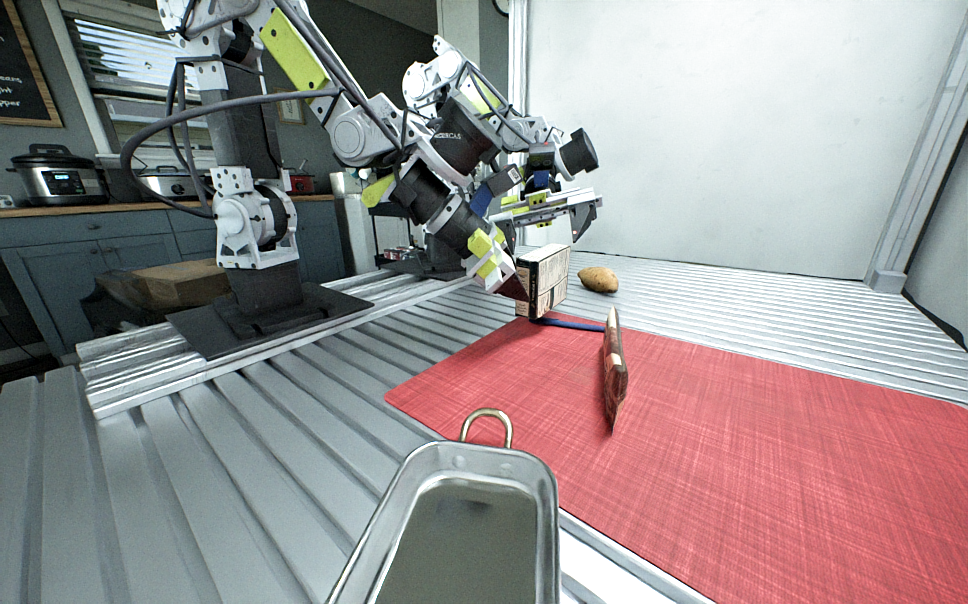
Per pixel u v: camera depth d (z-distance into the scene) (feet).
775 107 2.370
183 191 7.385
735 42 2.420
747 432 0.977
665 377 1.258
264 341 1.404
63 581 0.651
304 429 1.093
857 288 2.212
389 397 1.183
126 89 7.434
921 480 0.810
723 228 2.767
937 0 1.865
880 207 2.214
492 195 1.328
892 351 1.408
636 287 2.330
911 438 0.939
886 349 1.425
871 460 0.871
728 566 0.642
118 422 1.099
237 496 0.867
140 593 0.629
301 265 9.444
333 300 1.856
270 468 0.902
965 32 1.757
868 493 0.781
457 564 0.659
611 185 3.232
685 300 2.058
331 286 2.208
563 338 1.592
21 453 0.978
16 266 5.778
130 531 0.744
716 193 2.741
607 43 2.922
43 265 6.011
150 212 6.908
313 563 0.671
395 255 7.365
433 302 2.173
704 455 0.900
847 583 0.611
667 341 1.535
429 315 1.929
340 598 0.545
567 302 2.077
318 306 1.671
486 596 0.607
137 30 7.131
